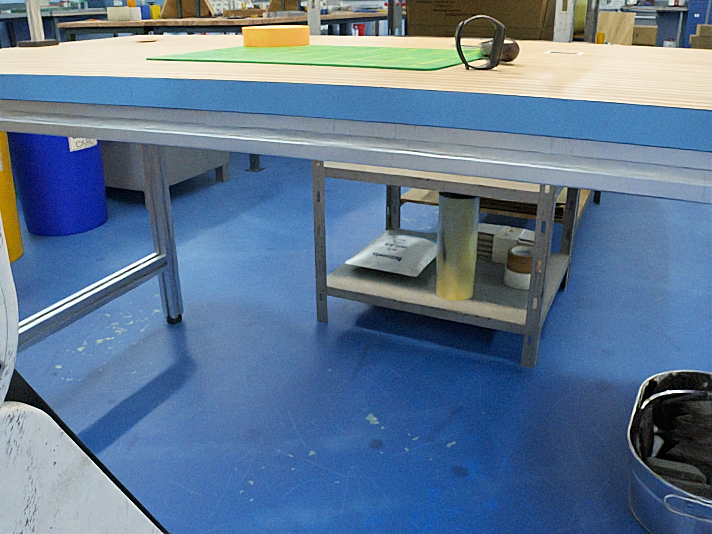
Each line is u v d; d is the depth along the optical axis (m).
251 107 0.657
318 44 1.153
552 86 0.599
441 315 1.721
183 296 2.071
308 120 0.647
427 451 1.357
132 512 0.426
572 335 1.814
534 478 1.273
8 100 0.819
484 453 1.348
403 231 2.271
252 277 2.208
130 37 1.548
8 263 0.274
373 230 2.638
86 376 1.630
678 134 0.500
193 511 1.196
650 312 1.940
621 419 1.446
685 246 2.456
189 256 2.391
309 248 2.456
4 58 1.033
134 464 1.318
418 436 1.405
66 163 2.503
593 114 0.523
